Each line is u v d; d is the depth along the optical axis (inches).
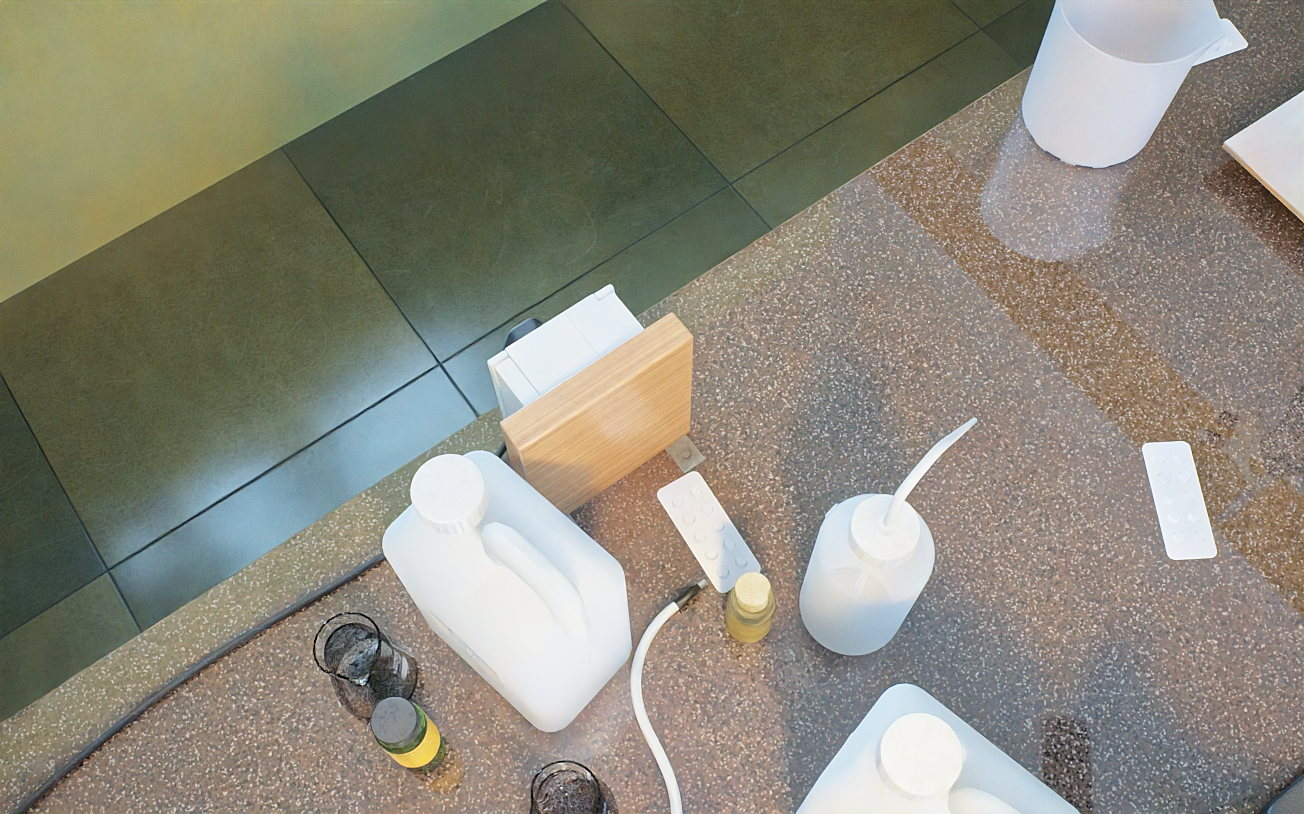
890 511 28.06
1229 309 38.95
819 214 40.74
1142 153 41.63
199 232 83.49
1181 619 34.62
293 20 78.68
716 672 34.19
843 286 39.53
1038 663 34.15
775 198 83.95
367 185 84.95
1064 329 38.72
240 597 35.34
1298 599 34.82
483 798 32.82
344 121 87.40
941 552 35.60
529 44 90.21
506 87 88.49
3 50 67.63
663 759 32.90
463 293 81.06
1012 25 90.33
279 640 34.77
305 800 32.86
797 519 36.11
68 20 68.73
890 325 38.88
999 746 33.19
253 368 78.88
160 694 33.93
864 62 89.00
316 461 75.99
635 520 36.18
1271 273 39.51
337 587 35.28
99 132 75.90
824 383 38.03
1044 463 36.76
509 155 85.87
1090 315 38.93
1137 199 40.82
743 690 33.96
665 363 32.22
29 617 71.92
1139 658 34.16
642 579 35.39
